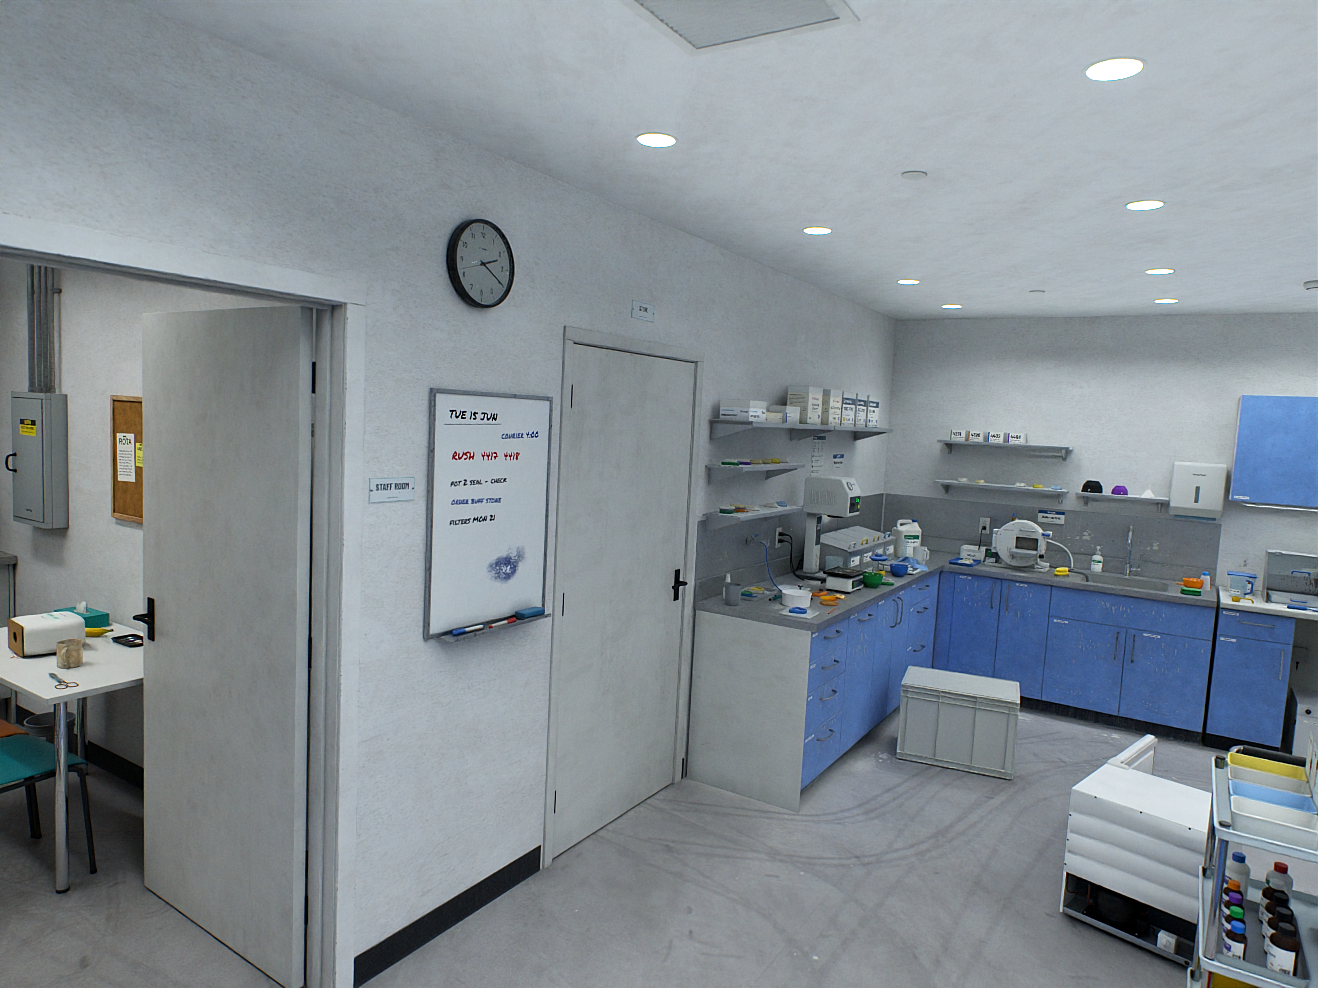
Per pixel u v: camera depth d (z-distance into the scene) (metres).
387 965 2.700
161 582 2.900
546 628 3.233
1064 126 2.282
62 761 2.976
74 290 3.946
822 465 5.460
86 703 3.916
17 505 4.154
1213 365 5.411
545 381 3.098
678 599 4.055
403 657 2.648
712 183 3.006
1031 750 4.868
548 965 2.759
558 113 2.381
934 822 3.909
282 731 2.525
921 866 3.508
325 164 2.263
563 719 3.380
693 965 2.797
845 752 4.656
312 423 3.045
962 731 4.508
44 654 3.342
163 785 2.958
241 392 2.566
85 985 2.557
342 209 2.320
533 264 2.987
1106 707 5.272
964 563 5.713
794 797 3.939
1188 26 1.702
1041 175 2.719
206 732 2.775
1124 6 1.636
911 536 5.975
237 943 2.726
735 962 2.823
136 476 3.701
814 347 5.180
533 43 1.936
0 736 3.256
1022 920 3.154
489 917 3.003
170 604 2.872
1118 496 5.548
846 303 5.564
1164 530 5.596
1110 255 3.841
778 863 3.473
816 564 5.039
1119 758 3.454
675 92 2.184
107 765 3.988
